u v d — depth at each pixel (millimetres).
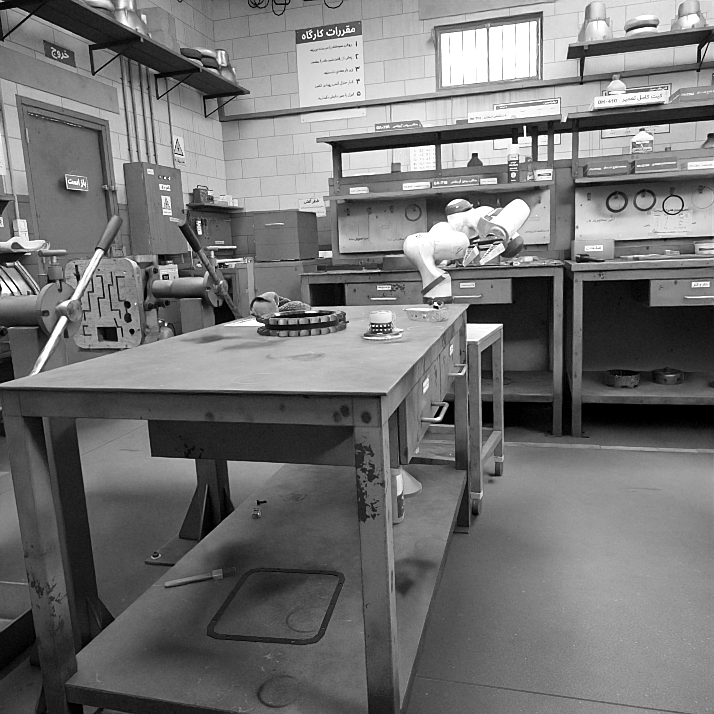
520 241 2263
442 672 1464
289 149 6422
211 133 6363
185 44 5884
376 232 3826
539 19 5804
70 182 4388
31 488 1091
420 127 3570
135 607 1405
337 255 3948
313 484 2092
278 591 1443
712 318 3459
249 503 1959
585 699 1357
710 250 3256
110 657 1232
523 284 3689
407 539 1668
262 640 1259
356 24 6023
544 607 1704
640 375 3483
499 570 1906
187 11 5919
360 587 1443
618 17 5450
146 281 2042
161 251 5174
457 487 2007
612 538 2074
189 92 5952
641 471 2650
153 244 5064
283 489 2061
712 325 3465
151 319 2067
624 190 3427
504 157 5897
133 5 4546
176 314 5728
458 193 3693
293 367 1096
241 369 1100
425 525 1746
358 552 1609
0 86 3801
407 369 1031
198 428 1209
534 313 3702
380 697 982
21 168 3983
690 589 1756
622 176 3225
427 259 2376
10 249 3565
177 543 2162
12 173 3888
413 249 2381
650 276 2924
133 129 5110
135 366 1183
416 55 5939
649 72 5420
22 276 1572
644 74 5443
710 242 3244
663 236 3418
